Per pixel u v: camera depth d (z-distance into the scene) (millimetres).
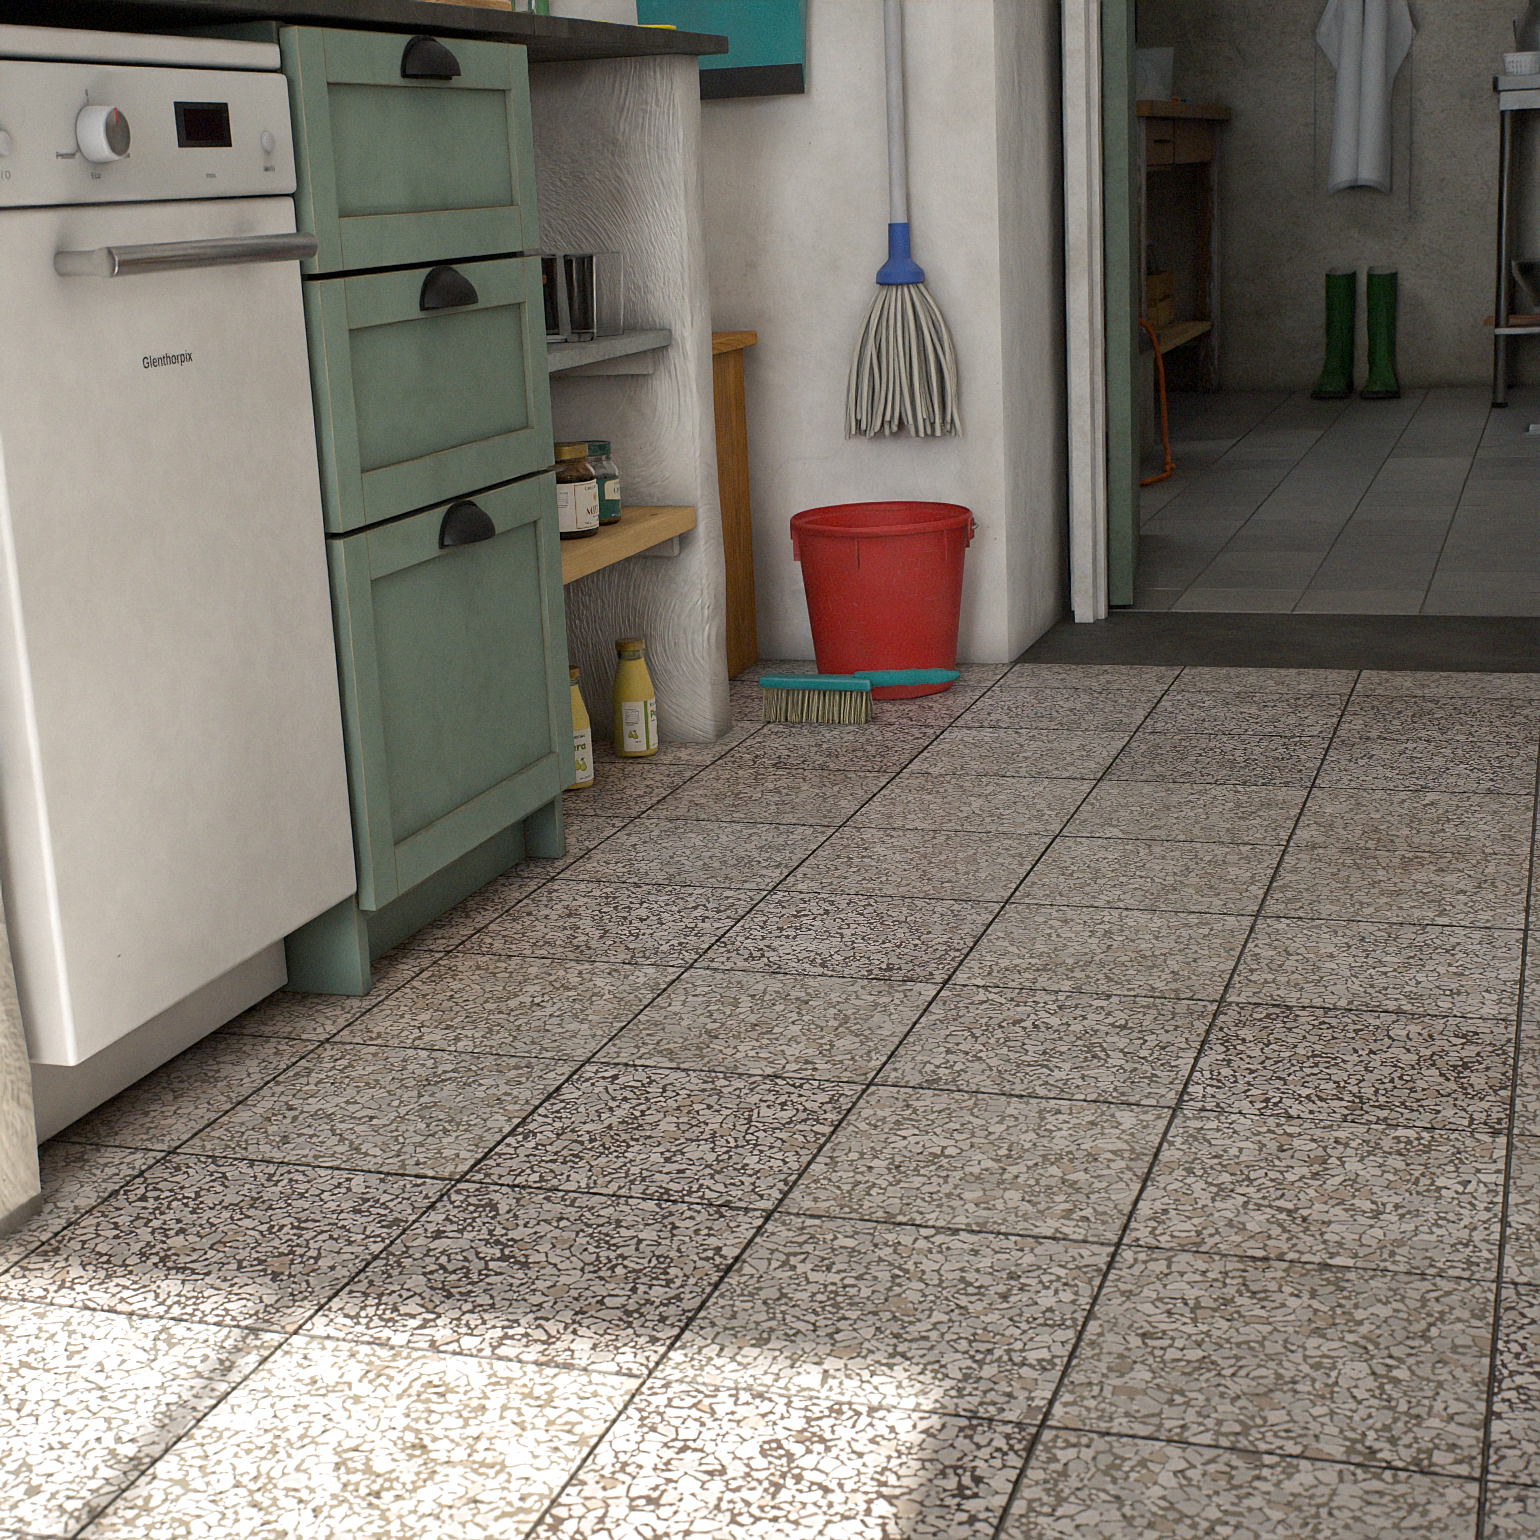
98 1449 1431
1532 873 2415
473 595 2377
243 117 1934
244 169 1938
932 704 3304
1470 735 2989
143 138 1801
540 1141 1859
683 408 3041
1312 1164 1749
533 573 2513
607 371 3030
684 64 2960
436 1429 1434
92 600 1765
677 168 2966
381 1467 1394
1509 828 2578
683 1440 1408
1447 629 3645
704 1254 1650
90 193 1739
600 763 3059
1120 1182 1734
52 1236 1731
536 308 2479
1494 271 7102
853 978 2202
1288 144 7198
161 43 1830
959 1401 1438
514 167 2424
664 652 3133
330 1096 1973
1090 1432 1398
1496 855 2481
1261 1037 2005
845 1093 1927
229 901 1960
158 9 1893
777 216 3494
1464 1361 1456
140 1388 1502
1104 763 2936
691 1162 1806
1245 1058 1961
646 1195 1751
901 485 3533
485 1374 1498
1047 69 3652
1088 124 3660
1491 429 6134
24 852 1730
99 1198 1792
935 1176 1760
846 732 3162
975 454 3486
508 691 2463
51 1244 1716
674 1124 1880
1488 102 6994
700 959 2273
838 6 3391
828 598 3323
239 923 1976
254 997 2165
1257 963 2187
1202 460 5792
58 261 1705
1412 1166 1737
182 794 1888
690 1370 1491
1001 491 3493
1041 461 3699
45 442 1704
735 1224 1695
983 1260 1622
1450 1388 1425
